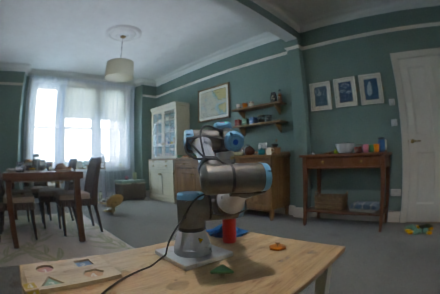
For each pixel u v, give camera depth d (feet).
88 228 9.611
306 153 11.384
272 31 10.888
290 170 12.423
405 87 8.283
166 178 17.345
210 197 2.763
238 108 13.923
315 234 8.640
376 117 9.330
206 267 2.423
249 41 13.758
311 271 2.145
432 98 7.426
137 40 13.025
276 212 12.897
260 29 12.428
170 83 19.703
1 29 8.080
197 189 14.708
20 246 6.215
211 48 14.935
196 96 17.429
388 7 8.184
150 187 18.870
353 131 10.118
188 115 17.756
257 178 2.100
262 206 11.525
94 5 8.814
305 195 10.019
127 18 10.480
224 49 15.004
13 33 8.903
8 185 5.954
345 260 5.913
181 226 2.663
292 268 2.272
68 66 15.146
